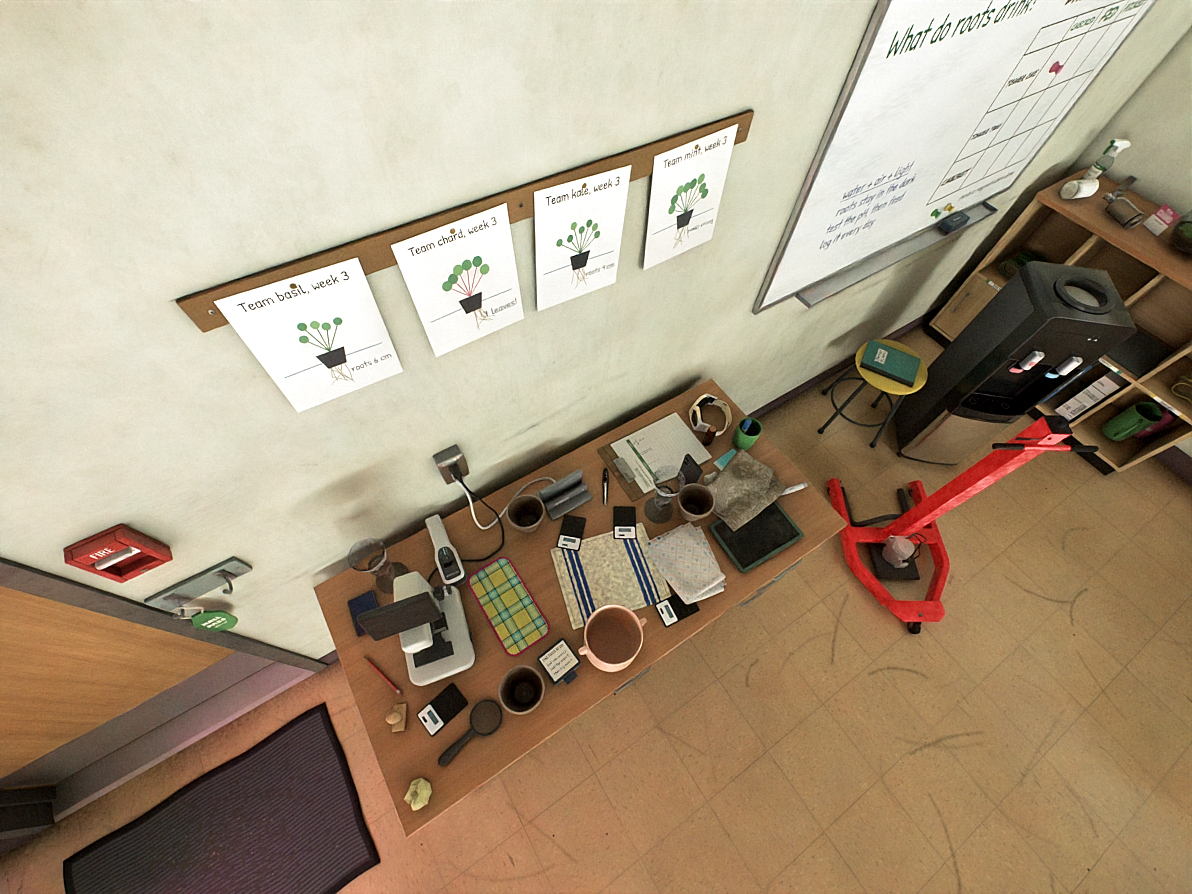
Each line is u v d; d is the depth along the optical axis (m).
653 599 1.454
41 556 0.923
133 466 0.888
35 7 0.471
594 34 0.765
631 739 1.944
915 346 3.036
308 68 0.612
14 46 0.481
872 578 2.212
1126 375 2.326
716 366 1.937
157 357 0.770
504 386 1.301
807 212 1.442
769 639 2.149
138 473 0.904
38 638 1.225
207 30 0.542
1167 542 2.443
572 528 1.552
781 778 1.897
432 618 1.097
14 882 1.673
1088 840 1.833
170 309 0.730
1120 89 2.067
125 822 1.762
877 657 2.128
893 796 1.880
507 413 1.401
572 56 0.772
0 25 0.468
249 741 1.896
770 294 1.700
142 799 1.796
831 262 1.771
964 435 2.338
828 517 1.609
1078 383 2.791
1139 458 2.428
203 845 1.735
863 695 2.051
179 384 0.822
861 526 2.362
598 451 1.699
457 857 1.746
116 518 0.951
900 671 2.103
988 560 2.364
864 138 1.323
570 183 0.927
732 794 1.866
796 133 1.184
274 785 1.828
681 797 1.856
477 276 0.970
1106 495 2.562
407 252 0.852
